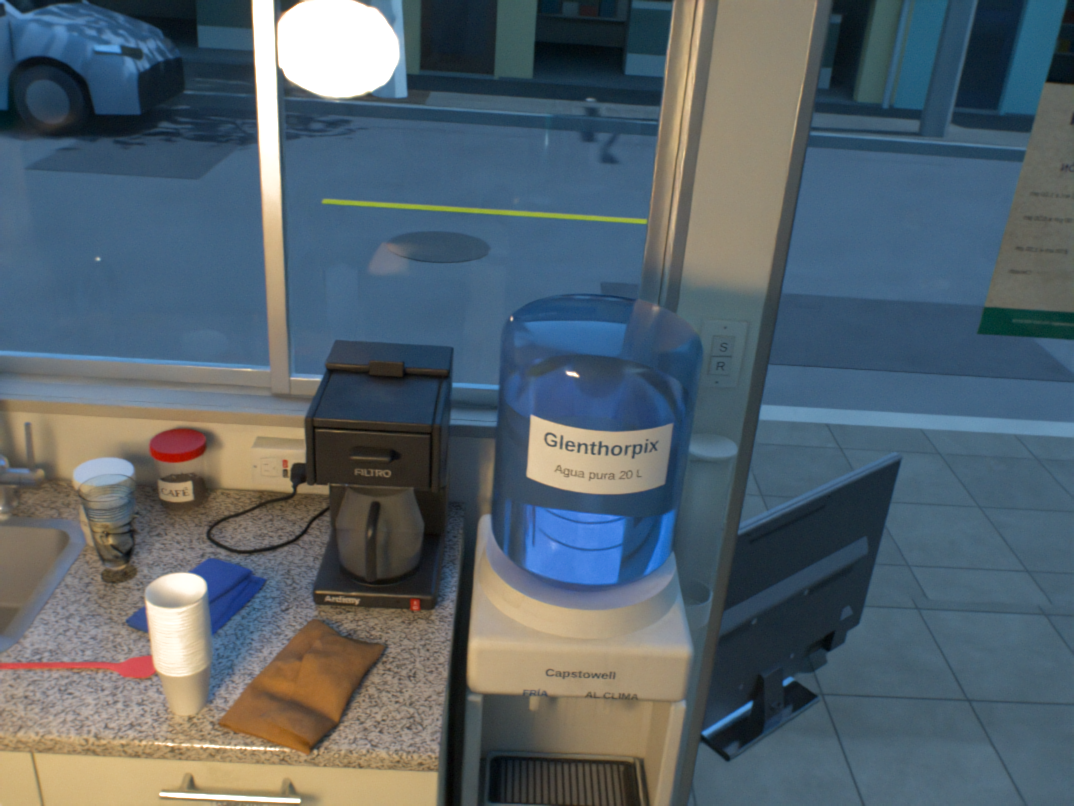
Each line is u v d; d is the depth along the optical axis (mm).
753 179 1521
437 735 1250
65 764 1254
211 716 1252
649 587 1426
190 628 1186
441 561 1537
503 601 1413
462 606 1860
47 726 1217
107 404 1655
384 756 1219
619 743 1604
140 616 1398
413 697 1307
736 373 1647
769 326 1624
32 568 1612
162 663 1203
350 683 1292
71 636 1366
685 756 2026
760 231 1556
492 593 1432
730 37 1432
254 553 1568
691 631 1793
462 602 1856
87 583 1472
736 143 1497
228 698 1282
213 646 1369
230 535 1607
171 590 1226
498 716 1577
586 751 1611
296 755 1216
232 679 1314
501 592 1416
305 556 1570
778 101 1471
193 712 1250
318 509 1693
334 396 1380
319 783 1270
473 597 1458
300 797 1238
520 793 1526
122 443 1707
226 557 1554
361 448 1331
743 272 1584
